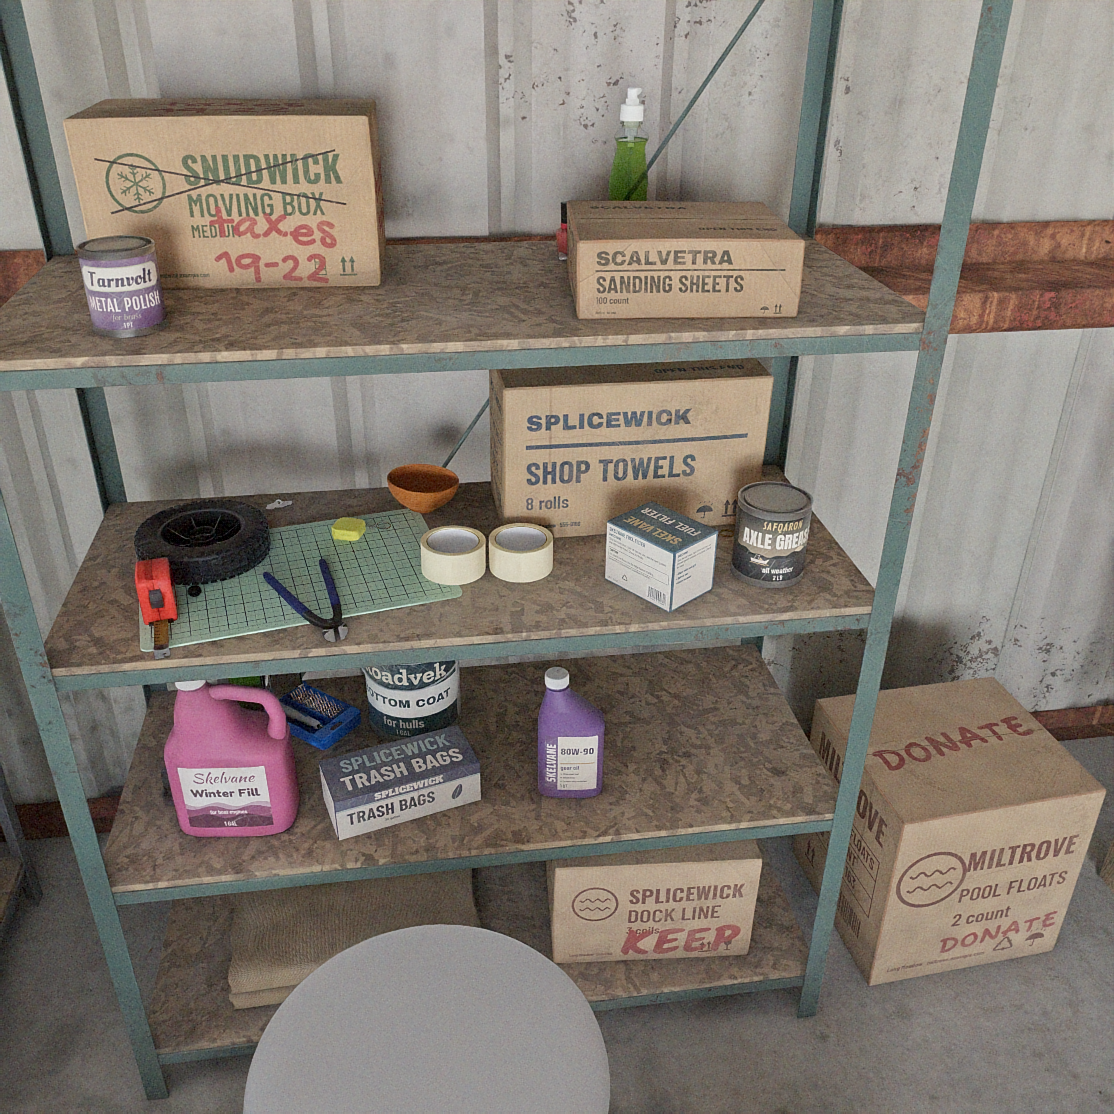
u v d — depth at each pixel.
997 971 2.074
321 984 1.252
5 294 1.844
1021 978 2.060
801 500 1.570
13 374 1.202
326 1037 1.189
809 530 1.746
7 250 1.816
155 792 1.776
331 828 1.705
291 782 1.684
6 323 1.316
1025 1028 1.964
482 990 1.243
